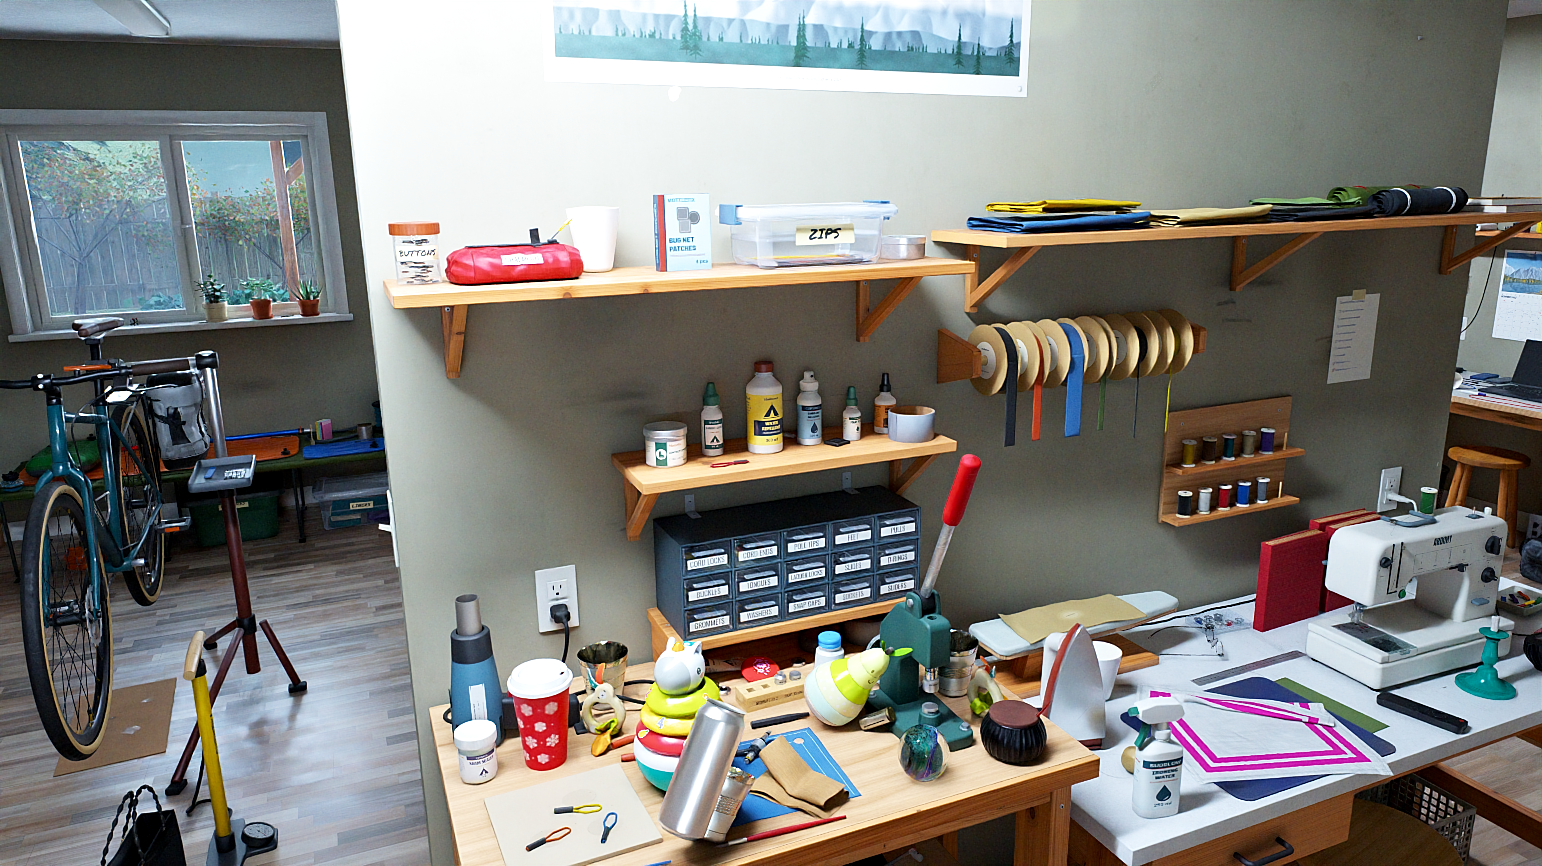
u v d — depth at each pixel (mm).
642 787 1495
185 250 5347
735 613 1763
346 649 3961
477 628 1564
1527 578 4460
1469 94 2459
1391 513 2678
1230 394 2351
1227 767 1778
